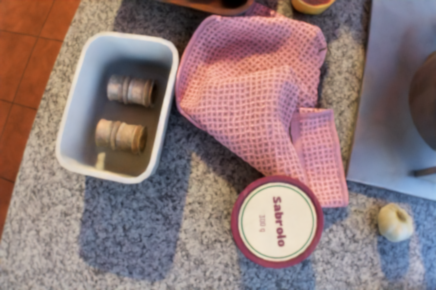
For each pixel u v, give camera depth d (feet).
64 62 1.563
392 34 1.535
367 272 1.361
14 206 1.433
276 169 1.311
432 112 1.134
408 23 1.547
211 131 1.387
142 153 1.436
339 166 1.427
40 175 1.460
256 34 1.504
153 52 1.408
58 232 1.410
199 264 1.378
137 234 1.405
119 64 1.536
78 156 1.382
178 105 1.427
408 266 1.360
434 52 1.437
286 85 1.336
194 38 1.495
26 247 1.397
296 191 1.186
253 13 1.569
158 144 1.243
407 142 1.434
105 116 1.502
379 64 1.505
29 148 1.485
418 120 1.236
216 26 1.481
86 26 1.599
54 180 1.455
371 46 1.523
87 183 1.451
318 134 1.439
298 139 1.435
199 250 1.390
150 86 1.407
